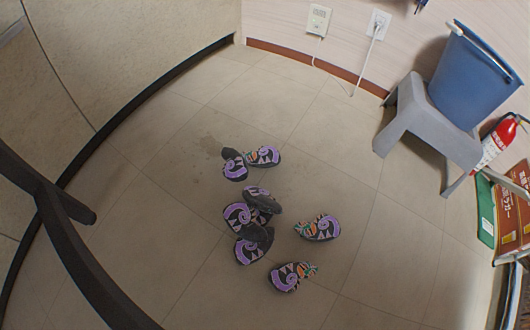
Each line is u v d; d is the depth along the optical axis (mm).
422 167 562
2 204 200
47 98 270
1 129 169
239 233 390
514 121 289
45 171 330
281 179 518
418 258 406
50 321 232
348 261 414
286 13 663
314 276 397
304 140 587
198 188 495
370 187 516
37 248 339
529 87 196
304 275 376
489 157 430
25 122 232
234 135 585
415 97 415
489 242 383
